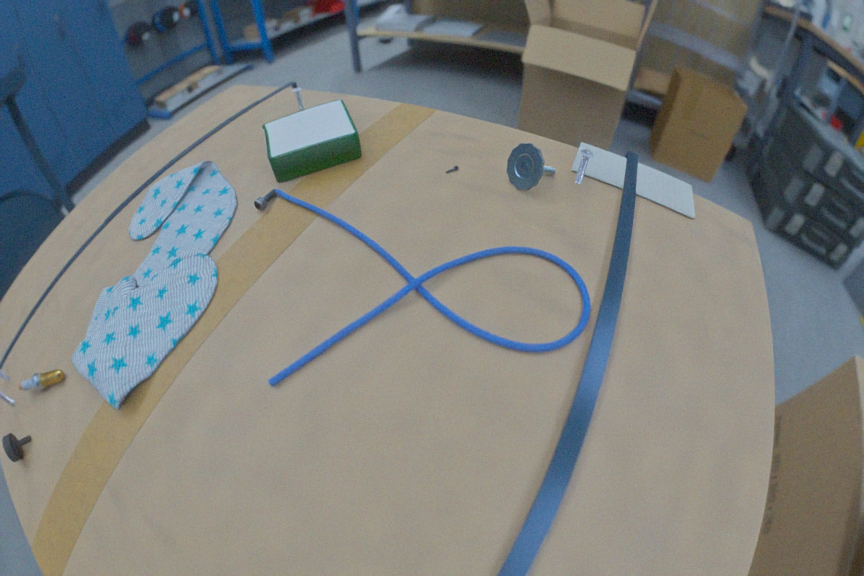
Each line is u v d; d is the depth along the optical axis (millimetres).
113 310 175
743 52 1212
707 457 130
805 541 189
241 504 124
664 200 252
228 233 238
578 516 123
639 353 174
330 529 121
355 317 193
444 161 287
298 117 300
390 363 175
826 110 1972
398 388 166
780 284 842
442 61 1959
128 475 120
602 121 1093
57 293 199
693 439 138
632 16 961
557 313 192
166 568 91
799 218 865
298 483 134
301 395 163
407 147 302
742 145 1190
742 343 171
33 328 172
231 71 2080
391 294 202
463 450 147
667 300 195
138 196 283
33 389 135
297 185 271
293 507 126
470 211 247
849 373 267
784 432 389
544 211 247
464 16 1962
